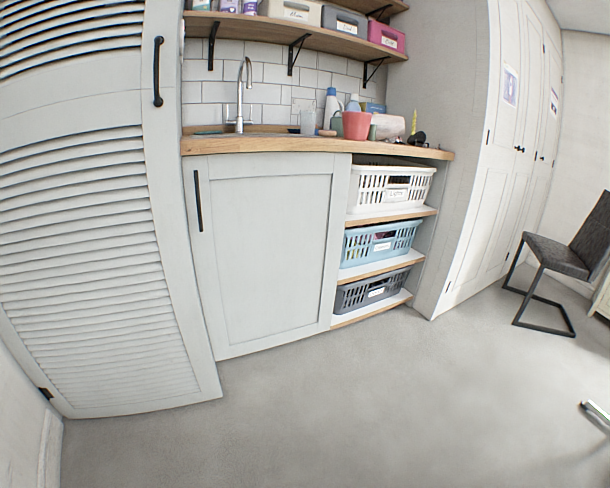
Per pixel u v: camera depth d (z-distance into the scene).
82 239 0.445
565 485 0.276
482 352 1.024
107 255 0.484
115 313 0.548
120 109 0.387
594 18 0.520
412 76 1.113
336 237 0.920
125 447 0.575
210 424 0.732
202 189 0.655
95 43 0.312
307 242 0.884
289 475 0.589
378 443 0.685
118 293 0.527
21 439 0.304
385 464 0.610
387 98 1.316
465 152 0.954
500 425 0.649
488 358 0.982
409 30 1.029
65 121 0.342
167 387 0.707
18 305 0.402
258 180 0.722
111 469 0.482
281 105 1.201
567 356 0.856
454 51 0.851
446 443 0.643
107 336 0.551
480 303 1.394
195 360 0.703
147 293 0.567
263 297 0.900
